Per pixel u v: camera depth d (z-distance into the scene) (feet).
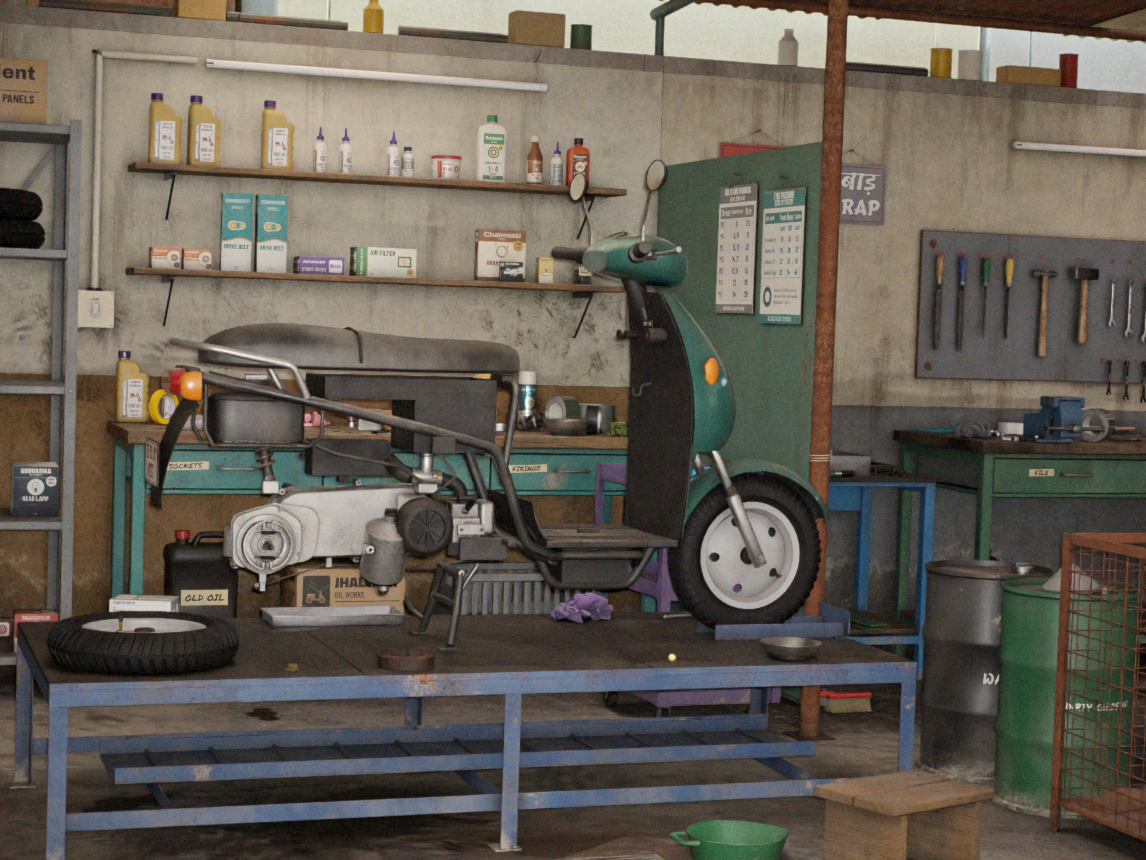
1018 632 17.760
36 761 18.409
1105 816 16.540
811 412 20.698
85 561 22.783
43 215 22.406
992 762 18.815
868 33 26.453
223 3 22.916
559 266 24.360
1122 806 16.889
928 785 15.651
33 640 16.520
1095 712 17.522
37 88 20.974
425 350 16.503
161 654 15.064
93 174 22.504
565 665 16.181
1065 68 26.511
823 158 20.333
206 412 16.093
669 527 17.230
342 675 15.407
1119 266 26.778
